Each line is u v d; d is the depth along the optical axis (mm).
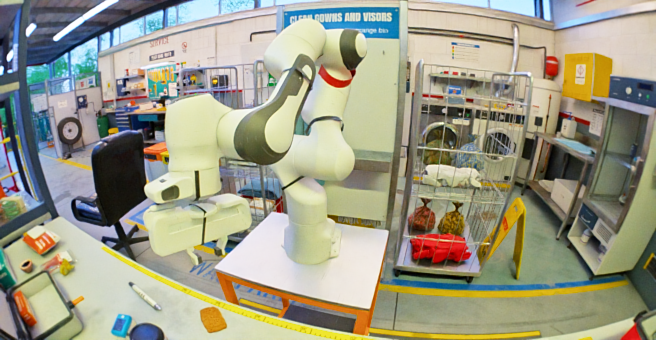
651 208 917
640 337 134
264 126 386
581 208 1606
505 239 2018
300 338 429
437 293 1514
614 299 984
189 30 4047
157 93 4710
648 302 727
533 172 2912
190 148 376
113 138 1355
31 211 605
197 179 385
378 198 1660
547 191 2443
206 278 1628
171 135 369
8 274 315
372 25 1307
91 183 3027
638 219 982
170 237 376
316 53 567
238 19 3804
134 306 439
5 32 488
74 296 402
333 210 1775
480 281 1567
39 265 447
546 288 1351
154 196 342
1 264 309
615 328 264
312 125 654
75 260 527
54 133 3950
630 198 996
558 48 2605
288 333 439
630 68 1264
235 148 408
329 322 1022
